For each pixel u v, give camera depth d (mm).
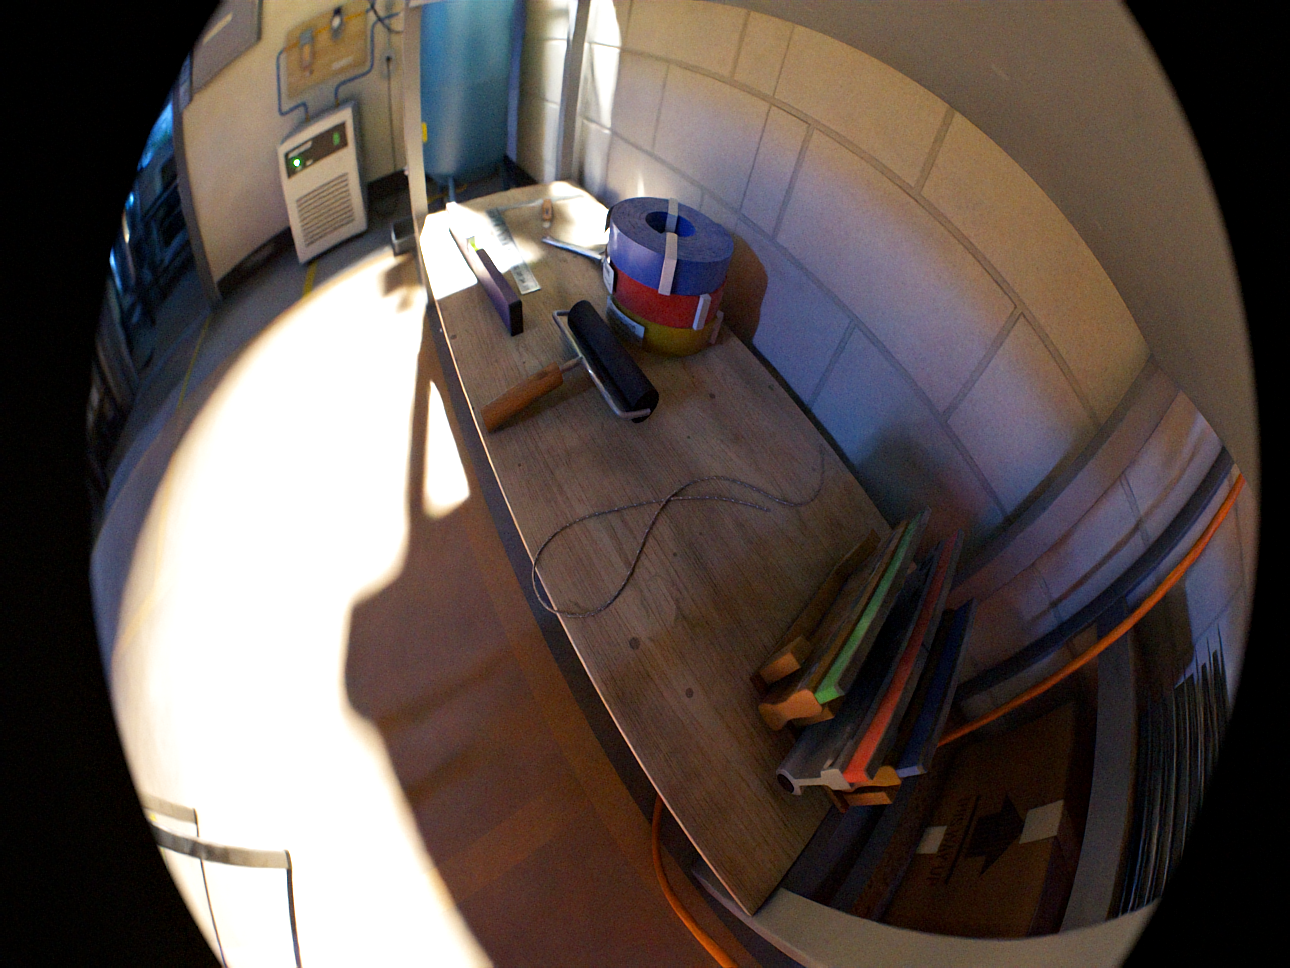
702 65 535
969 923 188
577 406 509
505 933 319
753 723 355
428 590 548
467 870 353
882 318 494
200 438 418
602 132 840
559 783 466
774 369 712
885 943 122
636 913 387
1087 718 277
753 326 715
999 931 138
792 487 535
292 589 436
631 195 854
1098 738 151
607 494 452
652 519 447
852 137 408
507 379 503
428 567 567
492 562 609
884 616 278
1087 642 287
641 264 502
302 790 284
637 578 408
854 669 248
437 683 481
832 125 422
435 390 755
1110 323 189
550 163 1120
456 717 467
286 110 507
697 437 535
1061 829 160
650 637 379
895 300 465
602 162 891
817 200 502
